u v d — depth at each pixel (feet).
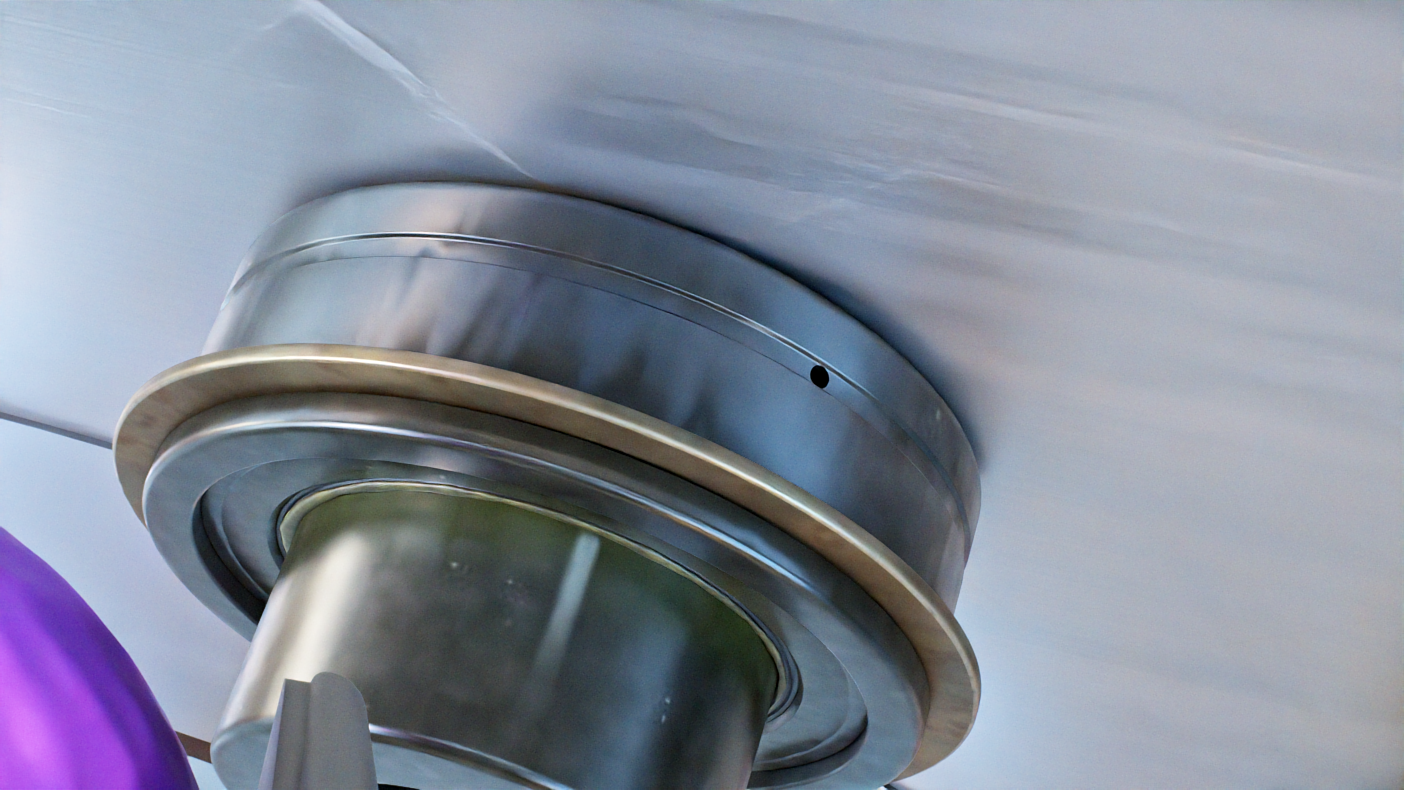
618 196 0.480
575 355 0.460
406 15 0.448
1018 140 0.428
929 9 0.404
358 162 0.497
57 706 0.281
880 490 0.482
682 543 0.460
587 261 0.470
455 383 0.450
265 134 0.498
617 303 0.466
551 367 0.459
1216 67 0.397
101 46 0.487
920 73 0.420
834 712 0.524
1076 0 0.392
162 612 0.637
